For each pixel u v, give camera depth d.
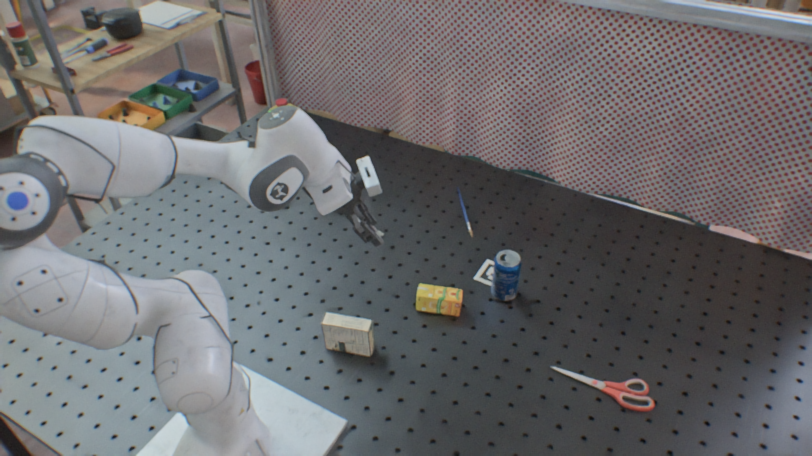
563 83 1.653
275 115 1.026
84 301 0.810
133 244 1.660
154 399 1.292
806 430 1.196
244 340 1.397
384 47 1.895
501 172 1.885
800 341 1.363
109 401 1.278
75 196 0.870
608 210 1.732
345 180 1.088
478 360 1.341
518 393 1.274
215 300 0.977
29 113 2.479
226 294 1.509
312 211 1.755
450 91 1.839
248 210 1.765
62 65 2.181
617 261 1.572
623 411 1.249
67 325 0.808
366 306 1.470
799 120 1.408
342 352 1.365
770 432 1.194
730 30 1.378
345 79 2.023
